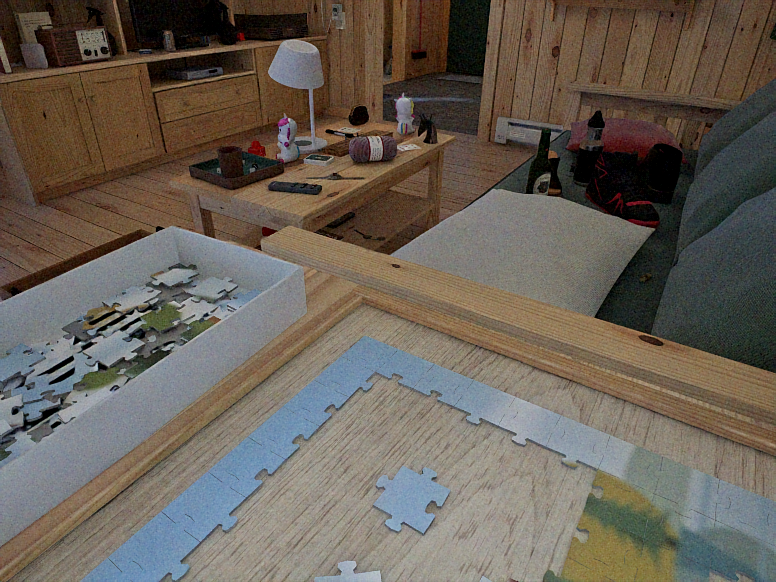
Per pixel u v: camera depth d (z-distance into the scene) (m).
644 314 0.946
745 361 0.581
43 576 0.237
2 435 0.301
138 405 0.308
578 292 0.846
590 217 1.078
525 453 0.308
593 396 0.351
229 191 1.501
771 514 0.269
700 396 0.512
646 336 0.579
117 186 2.741
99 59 2.550
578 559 0.248
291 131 1.683
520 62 3.261
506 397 0.346
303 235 0.793
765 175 0.978
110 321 0.407
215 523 0.262
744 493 0.281
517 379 0.366
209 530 0.258
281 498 0.278
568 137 2.042
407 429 0.323
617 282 1.047
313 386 0.353
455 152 3.367
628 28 2.859
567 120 2.189
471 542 0.258
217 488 0.280
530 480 0.291
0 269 1.944
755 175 0.999
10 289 1.105
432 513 0.269
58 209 2.461
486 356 0.388
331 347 0.394
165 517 0.264
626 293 1.010
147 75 2.761
